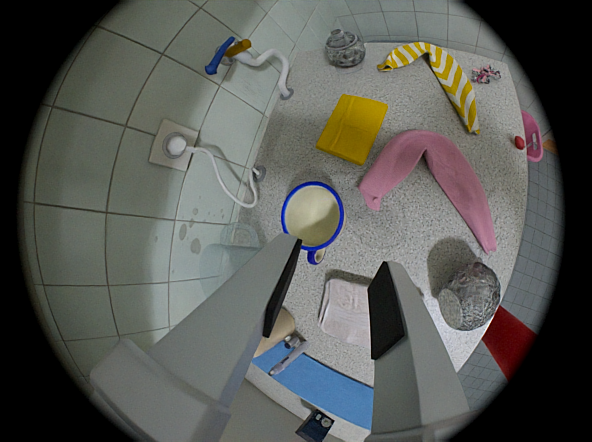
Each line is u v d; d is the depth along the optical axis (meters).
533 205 0.425
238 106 0.369
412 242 0.253
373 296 0.057
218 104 0.328
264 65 0.372
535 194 0.412
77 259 0.159
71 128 0.111
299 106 0.403
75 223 0.154
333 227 0.323
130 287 0.262
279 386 0.351
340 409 0.245
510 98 0.120
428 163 0.234
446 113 0.218
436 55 0.201
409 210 0.260
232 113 0.364
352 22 0.515
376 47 0.293
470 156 0.196
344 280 0.288
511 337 0.163
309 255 0.282
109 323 0.212
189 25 0.184
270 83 0.413
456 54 0.178
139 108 0.202
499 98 0.138
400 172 0.261
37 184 0.080
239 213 0.471
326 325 0.291
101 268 0.204
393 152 0.259
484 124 0.172
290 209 0.315
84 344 0.145
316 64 0.388
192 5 0.157
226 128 0.367
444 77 0.203
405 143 0.253
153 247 0.301
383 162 0.271
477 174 0.189
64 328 0.112
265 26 0.310
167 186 0.300
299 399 0.314
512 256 0.137
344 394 0.253
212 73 0.235
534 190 0.417
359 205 0.310
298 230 0.325
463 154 0.205
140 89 0.187
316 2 0.382
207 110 0.314
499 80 0.126
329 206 0.331
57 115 0.081
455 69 0.183
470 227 0.189
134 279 0.270
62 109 0.085
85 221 0.171
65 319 0.119
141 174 0.249
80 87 0.095
